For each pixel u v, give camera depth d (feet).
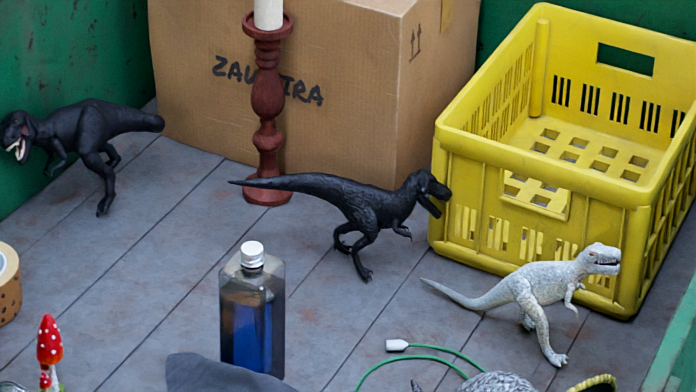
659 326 5.795
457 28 6.700
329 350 5.597
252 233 6.240
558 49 6.895
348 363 5.536
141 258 6.060
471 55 7.054
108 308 5.772
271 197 6.398
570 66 6.899
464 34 6.831
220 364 5.268
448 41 6.614
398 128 6.238
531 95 7.006
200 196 6.468
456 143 5.846
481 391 4.627
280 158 6.578
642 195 5.516
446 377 5.487
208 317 5.743
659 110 6.931
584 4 6.910
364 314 5.775
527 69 6.885
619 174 6.660
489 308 5.738
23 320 5.692
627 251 5.644
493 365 5.556
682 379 4.332
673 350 4.154
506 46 6.483
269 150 6.332
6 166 6.186
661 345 4.171
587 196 5.633
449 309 5.839
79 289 5.852
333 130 6.373
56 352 5.195
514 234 5.906
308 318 5.759
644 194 5.514
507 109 6.742
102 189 6.488
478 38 7.277
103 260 6.022
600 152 6.852
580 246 5.768
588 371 5.547
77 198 6.402
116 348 5.550
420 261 6.109
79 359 5.506
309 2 6.160
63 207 6.339
